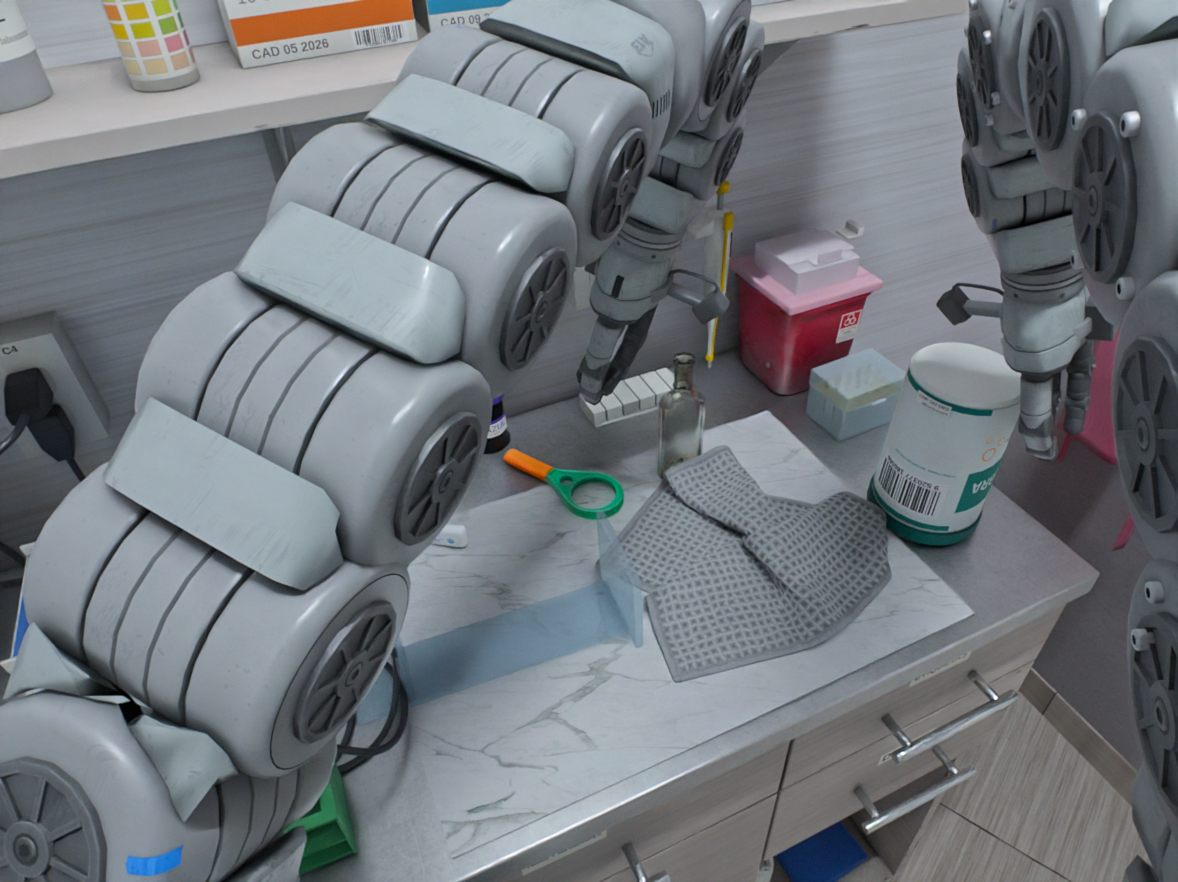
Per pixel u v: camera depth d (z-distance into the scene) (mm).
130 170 655
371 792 614
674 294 655
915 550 783
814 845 1304
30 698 255
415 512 280
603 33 341
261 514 248
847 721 730
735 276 1006
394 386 258
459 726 651
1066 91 264
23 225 645
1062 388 1342
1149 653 216
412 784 618
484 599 751
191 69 533
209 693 245
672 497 843
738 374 1019
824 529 776
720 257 881
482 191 285
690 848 751
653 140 376
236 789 276
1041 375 587
